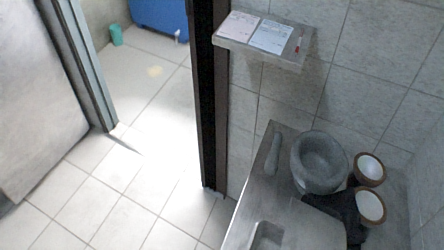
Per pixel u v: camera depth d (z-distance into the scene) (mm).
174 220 1525
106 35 2609
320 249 457
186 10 930
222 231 1493
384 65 771
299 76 923
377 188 859
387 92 811
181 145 1871
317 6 765
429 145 802
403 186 867
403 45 719
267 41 737
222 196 1626
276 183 860
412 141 864
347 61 815
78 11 1441
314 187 745
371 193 784
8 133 1365
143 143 1872
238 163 1386
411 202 819
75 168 1726
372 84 819
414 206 794
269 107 1068
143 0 2575
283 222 778
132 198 1604
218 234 1482
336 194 823
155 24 2684
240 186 1503
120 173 1712
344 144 998
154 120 2015
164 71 2399
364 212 790
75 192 1619
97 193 1618
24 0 1279
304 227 483
